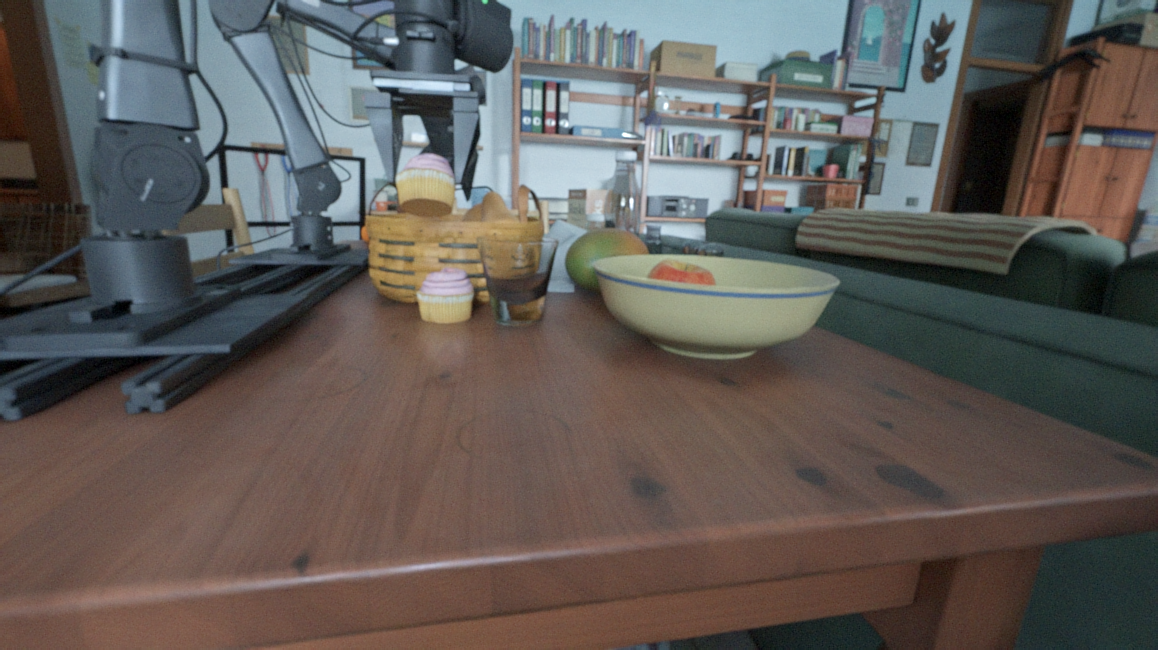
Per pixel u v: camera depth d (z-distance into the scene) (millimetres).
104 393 320
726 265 579
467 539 197
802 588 313
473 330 509
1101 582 376
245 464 244
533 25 3015
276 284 666
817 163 3809
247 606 174
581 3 3308
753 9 3543
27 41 2309
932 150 4096
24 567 174
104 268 369
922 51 3879
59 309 420
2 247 3191
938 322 526
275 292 655
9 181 2889
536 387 361
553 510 218
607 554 200
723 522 215
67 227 2514
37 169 2432
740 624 310
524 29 3017
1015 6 4382
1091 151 4009
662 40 3186
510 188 3503
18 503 208
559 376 385
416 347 444
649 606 292
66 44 2472
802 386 386
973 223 684
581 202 1380
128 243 370
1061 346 415
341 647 257
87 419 284
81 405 301
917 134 4032
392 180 508
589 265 658
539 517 213
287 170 3151
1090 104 3903
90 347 325
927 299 564
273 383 348
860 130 3588
